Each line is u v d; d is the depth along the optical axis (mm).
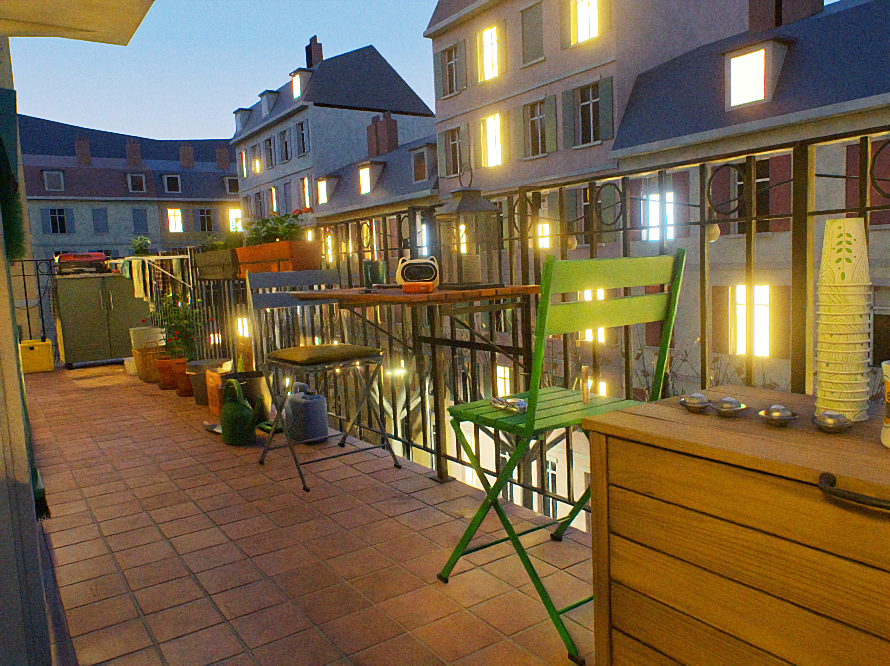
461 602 1631
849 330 1106
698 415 1216
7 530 925
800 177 1339
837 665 908
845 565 886
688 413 1234
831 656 913
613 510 1215
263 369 2716
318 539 2050
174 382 4853
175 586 1785
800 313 1365
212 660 1435
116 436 3503
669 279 1532
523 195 1989
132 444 3322
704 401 1225
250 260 3497
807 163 1326
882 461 913
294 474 2709
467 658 1400
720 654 1058
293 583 1771
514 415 1561
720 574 1052
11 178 1662
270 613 1622
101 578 1853
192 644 1501
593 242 1814
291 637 1511
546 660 1381
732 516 1017
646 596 1175
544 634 1476
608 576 1237
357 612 1606
